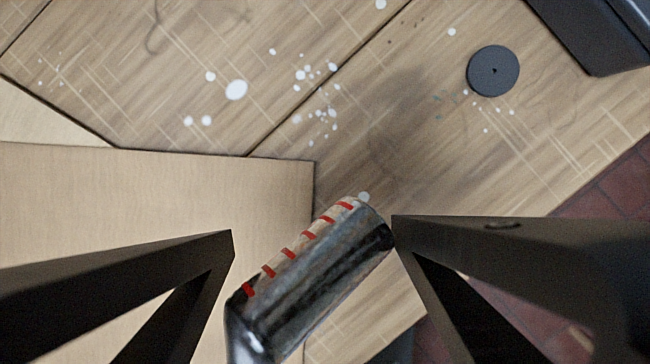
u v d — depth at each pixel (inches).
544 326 45.14
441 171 8.90
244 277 9.08
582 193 43.25
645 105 8.48
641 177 42.64
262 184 8.83
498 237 2.12
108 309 2.18
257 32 8.80
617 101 8.51
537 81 8.56
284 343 3.46
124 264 2.35
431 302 3.35
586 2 6.86
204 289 3.54
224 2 8.77
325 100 8.88
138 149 9.27
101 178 8.96
